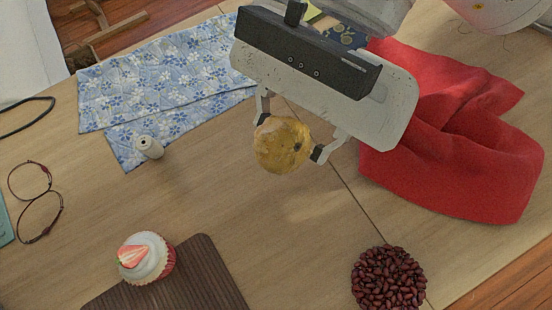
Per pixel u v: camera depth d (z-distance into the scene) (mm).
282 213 434
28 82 805
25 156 503
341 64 224
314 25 556
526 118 458
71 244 442
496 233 402
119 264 349
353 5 243
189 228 437
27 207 469
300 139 297
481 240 400
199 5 1814
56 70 955
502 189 394
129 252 354
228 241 426
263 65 314
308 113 490
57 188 476
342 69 225
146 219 447
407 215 420
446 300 378
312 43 228
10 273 433
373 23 258
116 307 401
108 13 1854
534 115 459
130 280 373
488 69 494
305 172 454
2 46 829
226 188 454
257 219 434
